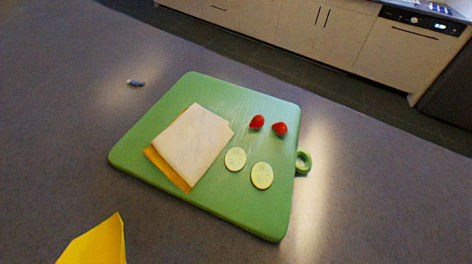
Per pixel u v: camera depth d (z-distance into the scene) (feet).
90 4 2.598
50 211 0.841
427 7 4.925
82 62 1.643
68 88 1.399
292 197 1.002
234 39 7.675
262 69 6.272
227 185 0.967
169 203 0.917
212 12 7.769
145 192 0.940
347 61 6.142
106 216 0.850
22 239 0.763
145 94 1.442
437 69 5.011
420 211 1.023
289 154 1.143
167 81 1.583
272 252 0.822
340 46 6.023
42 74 1.477
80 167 0.994
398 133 1.438
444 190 1.131
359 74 6.158
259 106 1.421
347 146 1.292
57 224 0.810
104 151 1.073
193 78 1.581
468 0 4.717
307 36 6.374
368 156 1.251
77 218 0.833
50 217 0.825
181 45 2.051
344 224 0.935
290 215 0.937
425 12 4.619
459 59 4.538
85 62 1.648
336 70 6.698
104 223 0.760
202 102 1.385
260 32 7.153
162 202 0.916
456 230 0.972
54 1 2.536
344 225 0.931
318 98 1.642
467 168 1.269
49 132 1.121
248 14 7.031
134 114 1.290
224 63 1.884
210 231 0.852
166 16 8.625
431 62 5.107
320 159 1.193
